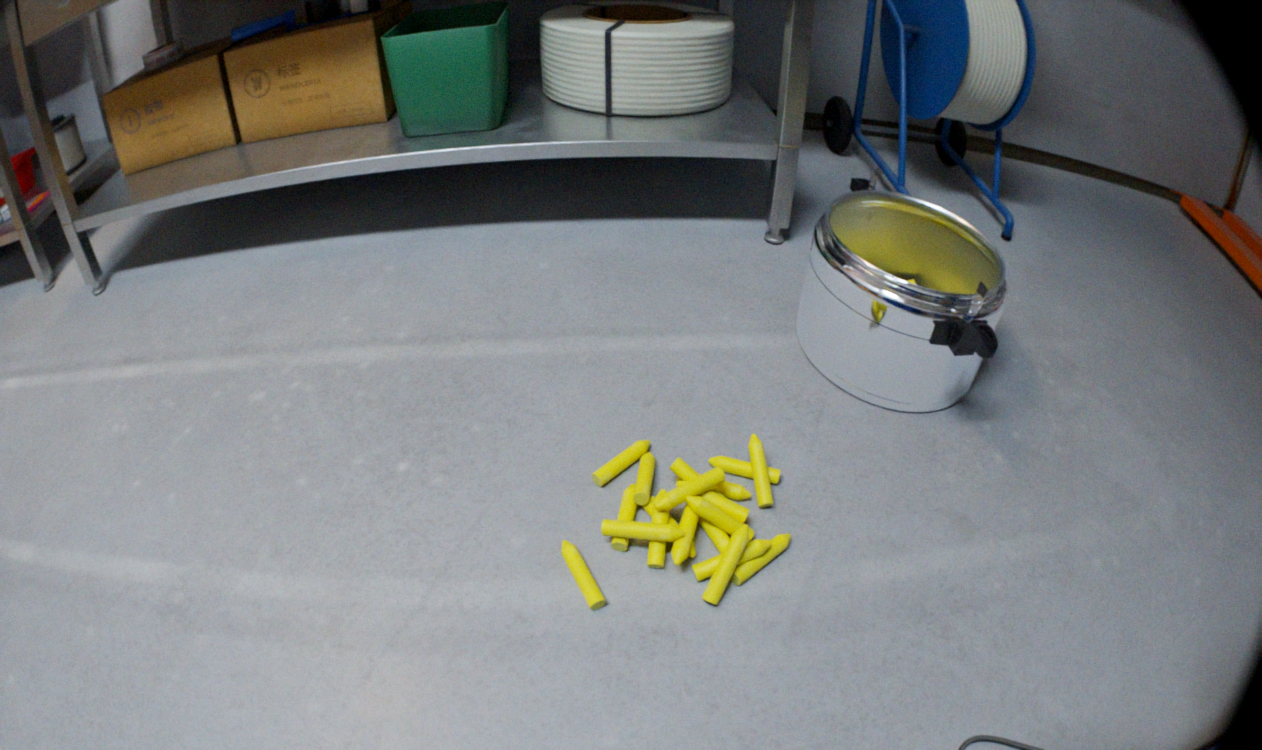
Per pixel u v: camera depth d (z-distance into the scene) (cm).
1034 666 55.8
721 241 116.1
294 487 77.1
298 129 114.0
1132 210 146.5
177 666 58.0
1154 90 135.5
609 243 115.6
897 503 73.7
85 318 108.5
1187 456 75.0
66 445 82.0
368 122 114.0
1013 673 55.7
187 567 67.7
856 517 72.6
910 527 71.0
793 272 109.0
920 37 108.5
